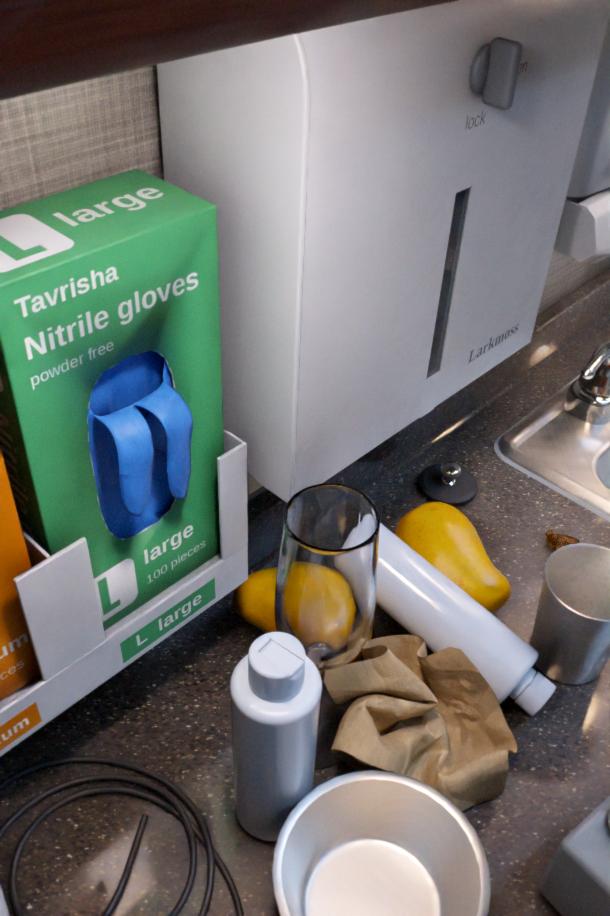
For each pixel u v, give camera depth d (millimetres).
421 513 678
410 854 521
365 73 370
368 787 511
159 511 493
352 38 360
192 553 528
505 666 580
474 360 599
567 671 614
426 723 569
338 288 434
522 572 712
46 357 369
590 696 619
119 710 594
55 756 564
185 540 515
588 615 650
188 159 424
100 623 471
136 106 424
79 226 376
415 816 512
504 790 551
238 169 401
